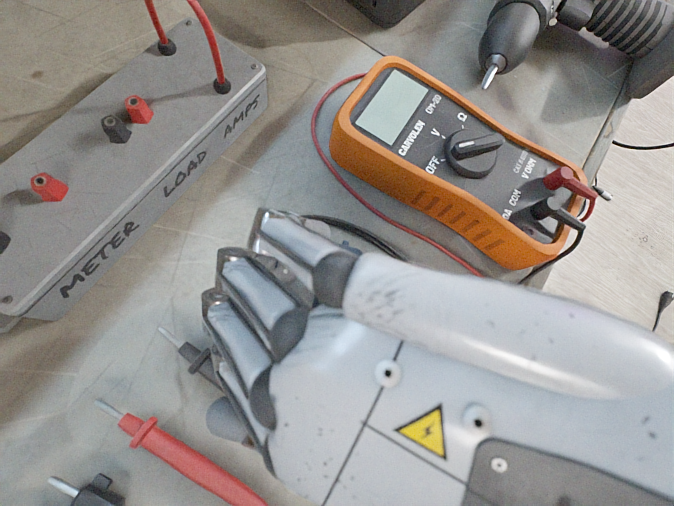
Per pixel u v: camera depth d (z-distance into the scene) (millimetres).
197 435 209
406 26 328
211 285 235
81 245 193
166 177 221
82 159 206
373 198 271
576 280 1190
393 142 239
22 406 201
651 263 1253
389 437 81
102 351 215
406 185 245
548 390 74
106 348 216
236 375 114
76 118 213
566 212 228
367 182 269
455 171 240
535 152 254
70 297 211
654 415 66
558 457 69
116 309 223
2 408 200
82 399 206
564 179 234
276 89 287
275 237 115
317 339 88
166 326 224
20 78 258
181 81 231
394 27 325
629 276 1224
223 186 257
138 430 193
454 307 78
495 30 285
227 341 129
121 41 280
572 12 315
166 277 233
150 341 220
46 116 253
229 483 195
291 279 204
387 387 79
